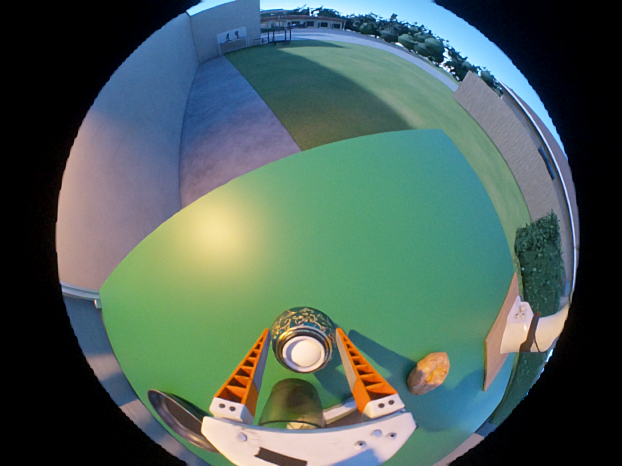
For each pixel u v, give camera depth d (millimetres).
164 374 127
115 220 319
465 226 267
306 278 212
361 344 193
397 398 60
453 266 238
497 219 300
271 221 229
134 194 491
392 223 246
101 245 207
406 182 274
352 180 260
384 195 259
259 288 203
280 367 174
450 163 319
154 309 166
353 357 114
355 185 258
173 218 214
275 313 196
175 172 1101
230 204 230
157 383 110
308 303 204
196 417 88
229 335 179
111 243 275
